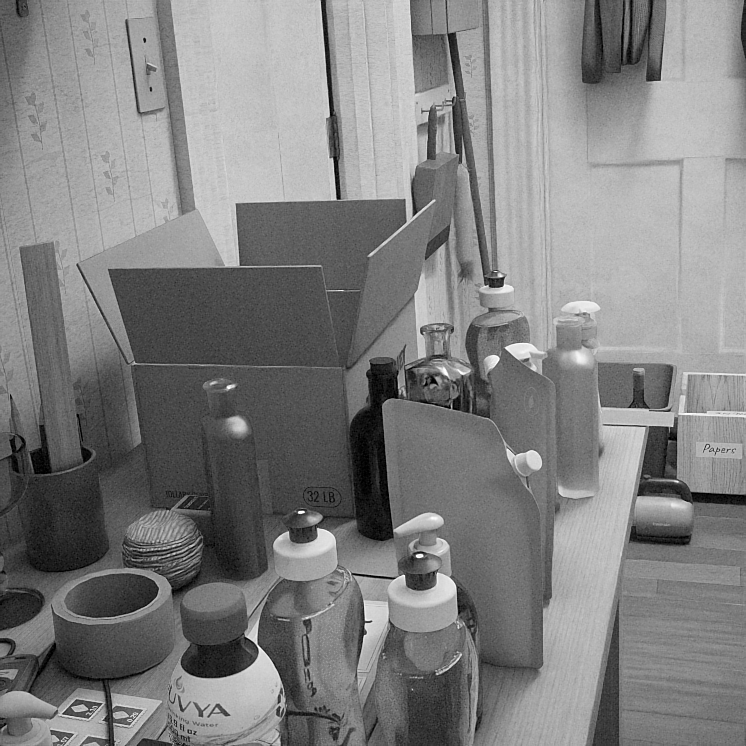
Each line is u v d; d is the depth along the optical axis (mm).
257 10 2434
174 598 992
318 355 1071
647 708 2026
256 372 1098
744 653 2170
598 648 869
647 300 3197
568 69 3049
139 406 1147
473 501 827
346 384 1078
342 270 1360
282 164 2518
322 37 2422
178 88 1458
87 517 1053
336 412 1089
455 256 3072
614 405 3130
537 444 910
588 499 1125
